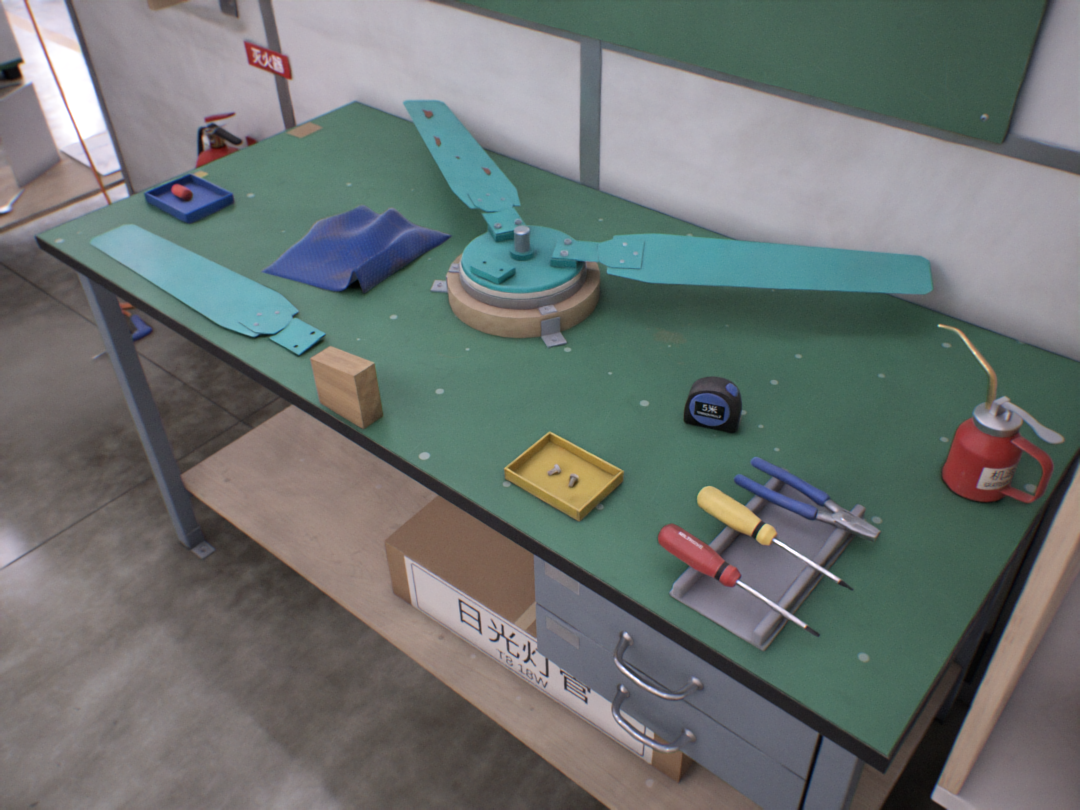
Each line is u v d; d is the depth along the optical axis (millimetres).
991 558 1123
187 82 2590
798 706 985
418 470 1255
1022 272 1390
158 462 2051
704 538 1153
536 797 1756
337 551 1973
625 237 1508
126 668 1985
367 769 1804
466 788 1771
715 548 1112
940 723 1856
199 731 1872
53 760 1835
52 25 4922
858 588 1092
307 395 1373
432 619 1836
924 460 1248
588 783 1582
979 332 1456
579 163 1830
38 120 3235
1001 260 1401
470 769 1799
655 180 1732
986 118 1296
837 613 1067
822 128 1475
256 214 1776
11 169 3310
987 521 1166
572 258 1473
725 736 1168
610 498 1207
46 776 1811
